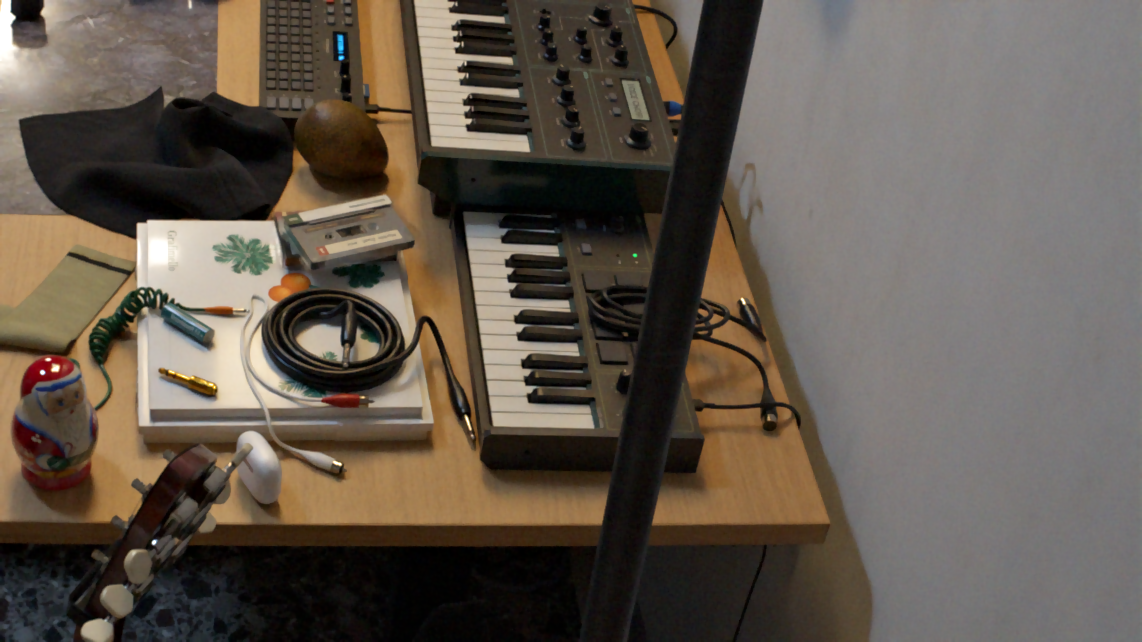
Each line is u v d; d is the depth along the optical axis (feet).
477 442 5.010
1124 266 3.767
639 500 1.898
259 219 5.598
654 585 7.424
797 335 5.792
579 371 5.120
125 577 3.458
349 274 5.309
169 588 7.585
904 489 4.908
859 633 5.198
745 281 5.766
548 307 5.318
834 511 5.428
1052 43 4.101
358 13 6.637
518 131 5.631
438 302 5.442
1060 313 4.048
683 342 1.794
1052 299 4.088
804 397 5.714
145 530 3.336
